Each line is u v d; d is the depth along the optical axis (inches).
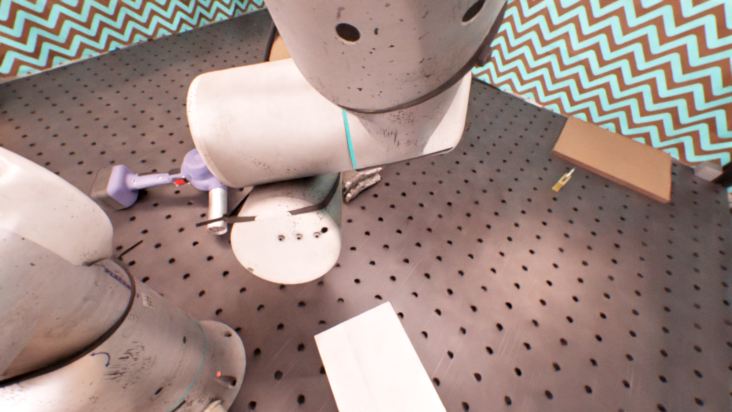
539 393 17.61
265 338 18.48
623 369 18.80
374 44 3.51
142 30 42.44
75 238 6.76
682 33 27.92
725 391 18.40
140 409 10.47
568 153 31.99
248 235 9.13
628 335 20.23
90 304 7.40
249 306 19.68
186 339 12.09
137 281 10.13
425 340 19.08
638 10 28.53
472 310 21.06
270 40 10.17
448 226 25.17
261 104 7.80
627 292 22.34
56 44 36.26
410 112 5.62
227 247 22.39
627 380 18.41
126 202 23.27
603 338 19.98
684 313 21.57
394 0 2.85
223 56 41.77
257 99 7.81
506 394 17.45
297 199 9.06
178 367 11.48
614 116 35.26
